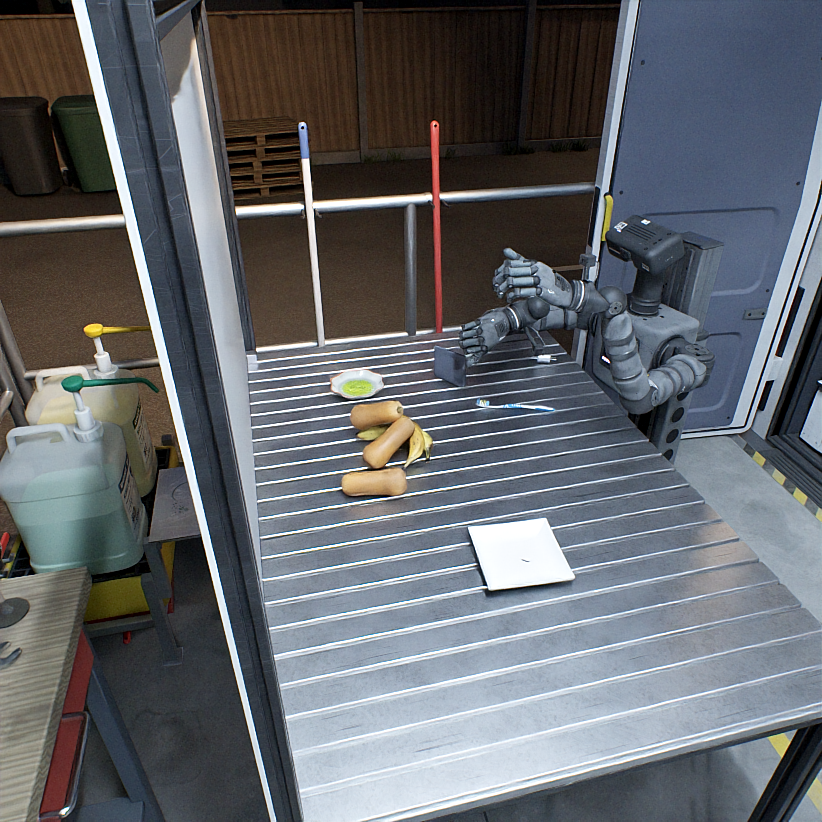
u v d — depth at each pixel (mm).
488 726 935
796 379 2701
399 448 1494
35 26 7954
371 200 2139
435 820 888
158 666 1916
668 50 1958
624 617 1107
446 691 981
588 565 1189
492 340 1555
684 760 1674
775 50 2004
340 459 1458
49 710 871
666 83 2008
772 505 2477
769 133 2140
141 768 1369
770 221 2322
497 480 1394
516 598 1127
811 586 2148
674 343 1614
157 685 1864
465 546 1241
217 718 1780
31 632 976
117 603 1805
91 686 1174
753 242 2357
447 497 1348
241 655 611
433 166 2115
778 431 2844
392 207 2165
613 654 1033
